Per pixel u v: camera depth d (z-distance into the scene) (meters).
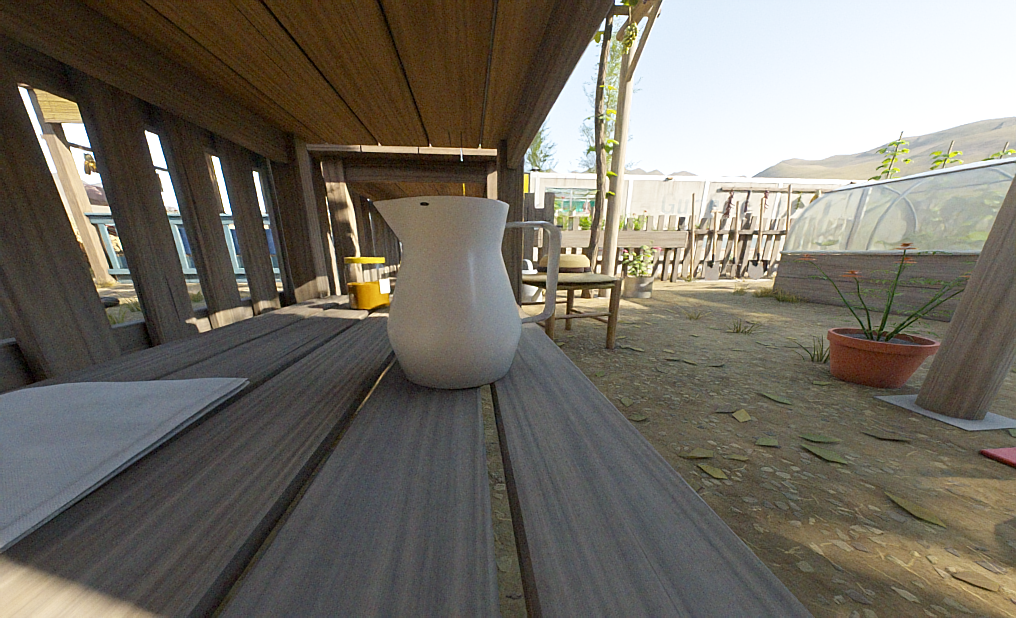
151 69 0.406
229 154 0.636
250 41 0.399
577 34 0.291
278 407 0.243
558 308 1.960
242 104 0.569
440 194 1.550
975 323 0.626
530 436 0.205
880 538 0.387
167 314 0.495
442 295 0.246
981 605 0.314
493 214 0.250
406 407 0.243
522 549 0.129
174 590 0.112
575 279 1.025
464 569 0.119
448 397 0.259
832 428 0.629
